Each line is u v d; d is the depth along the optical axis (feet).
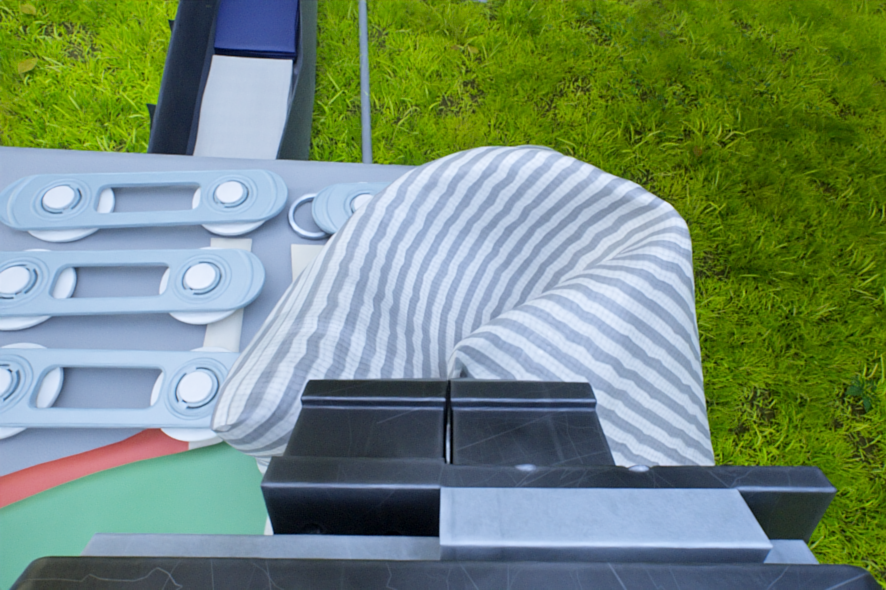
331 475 0.215
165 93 3.597
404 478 0.214
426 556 0.200
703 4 5.836
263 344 0.535
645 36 5.433
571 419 0.263
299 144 3.391
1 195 0.815
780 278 4.132
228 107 3.822
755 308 3.958
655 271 0.624
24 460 0.675
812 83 5.556
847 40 5.991
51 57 3.955
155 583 0.172
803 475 0.216
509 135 4.364
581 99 4.749
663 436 0.673
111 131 3.665
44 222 0.802
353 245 0.693
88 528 0.650
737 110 4.962
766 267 4.121
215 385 0.704
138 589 0.170
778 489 0.209
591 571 0.177
